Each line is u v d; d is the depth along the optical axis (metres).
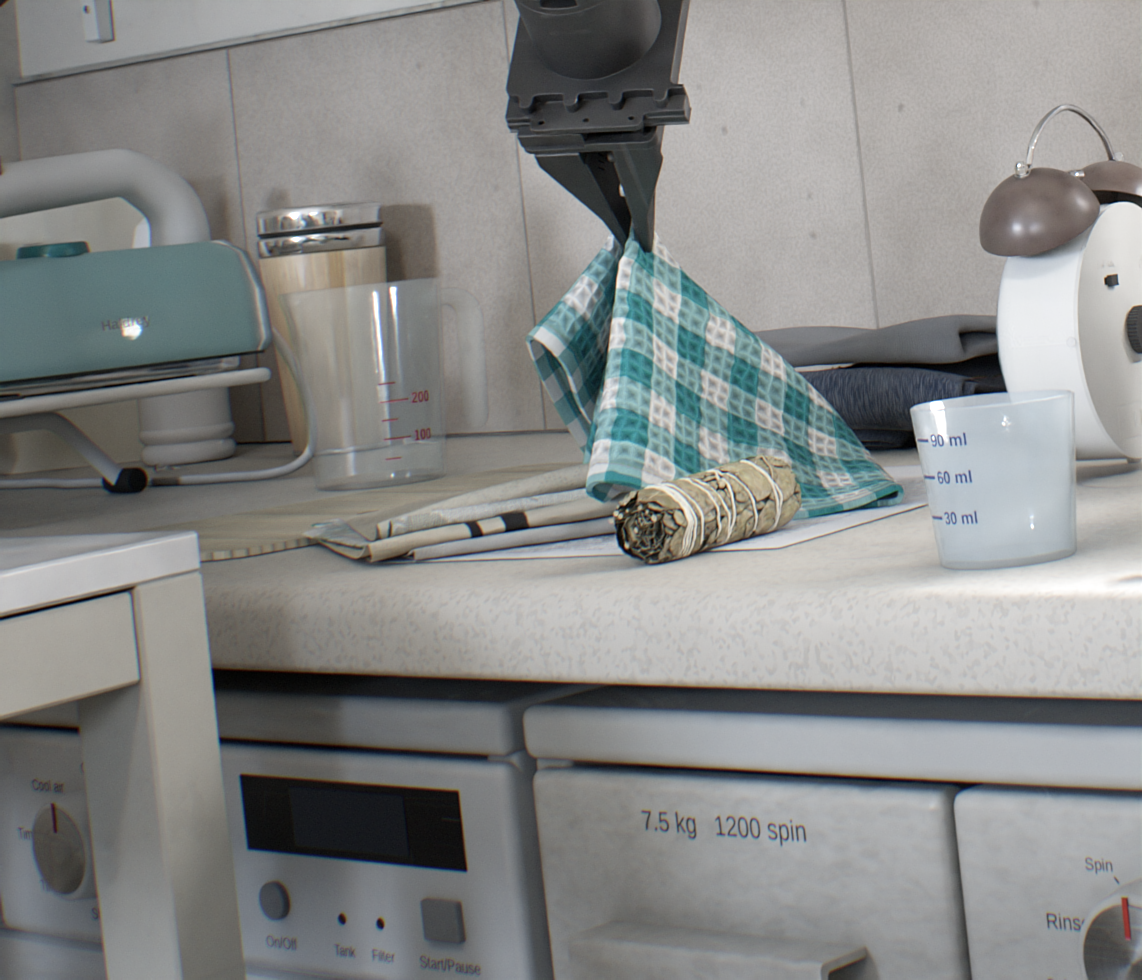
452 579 1.229
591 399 1.409
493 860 1.226
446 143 2.125
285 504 1.687
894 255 1.874
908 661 1.045
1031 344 1.350
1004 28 1.816
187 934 1.142
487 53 2.096
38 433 2.199
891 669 1.050
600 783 1.187
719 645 1.100
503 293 2.093
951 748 1.078
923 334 1.614
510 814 1.223
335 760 1.288
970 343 1.619
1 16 2.448
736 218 1.955
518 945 1.220
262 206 2.253
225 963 1.158
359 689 1.305
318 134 2.210
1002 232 1.350
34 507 1.843
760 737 1.135
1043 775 1.053
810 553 1.196
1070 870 1.044
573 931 1.199
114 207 2.218
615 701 1.205
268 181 2.248
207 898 1.154
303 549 1.416
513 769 1.226
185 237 1.805
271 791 1.313
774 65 1.931
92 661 1.118
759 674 1.088
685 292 1.386
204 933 1.150
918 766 1.088
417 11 2.136
